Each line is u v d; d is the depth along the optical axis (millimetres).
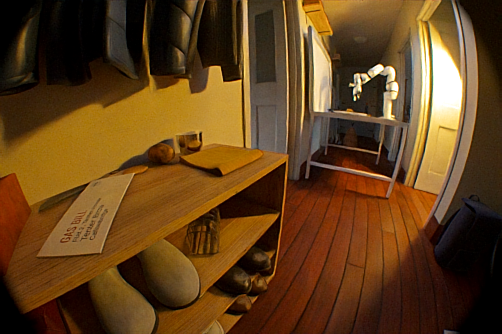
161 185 269
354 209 1111
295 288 584
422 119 1050
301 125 1452
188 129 526
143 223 168
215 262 316
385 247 690
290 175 1674
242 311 452
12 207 81
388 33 1656
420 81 950
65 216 143
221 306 351
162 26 233
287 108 1433
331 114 1303
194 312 326
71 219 141
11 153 113
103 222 151
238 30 429
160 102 419
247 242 376
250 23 1290
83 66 175
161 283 210
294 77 1310
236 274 422
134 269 269
